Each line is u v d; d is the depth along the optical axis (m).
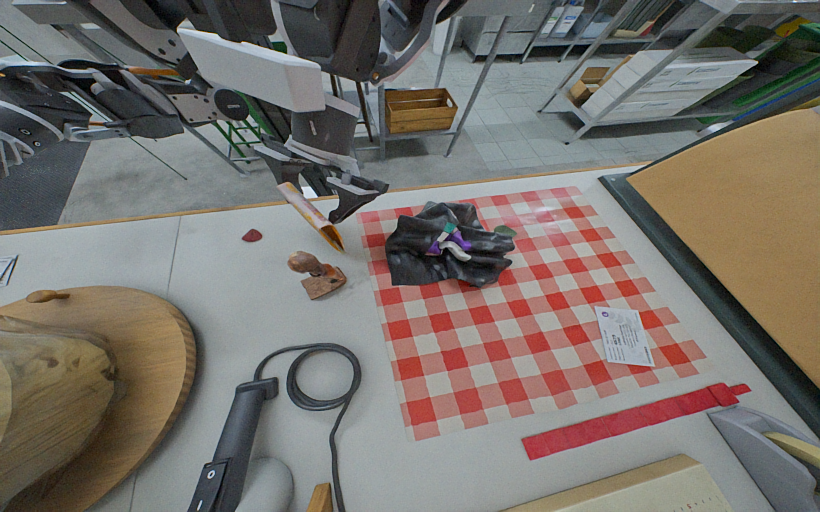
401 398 0.246
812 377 0.245
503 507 0.212
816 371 0.242
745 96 1.659
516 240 0.342
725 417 0.241
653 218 0.359
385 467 0.221
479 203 0.369
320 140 0.163
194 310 0.278
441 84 1.992
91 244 0.311
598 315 0.294
